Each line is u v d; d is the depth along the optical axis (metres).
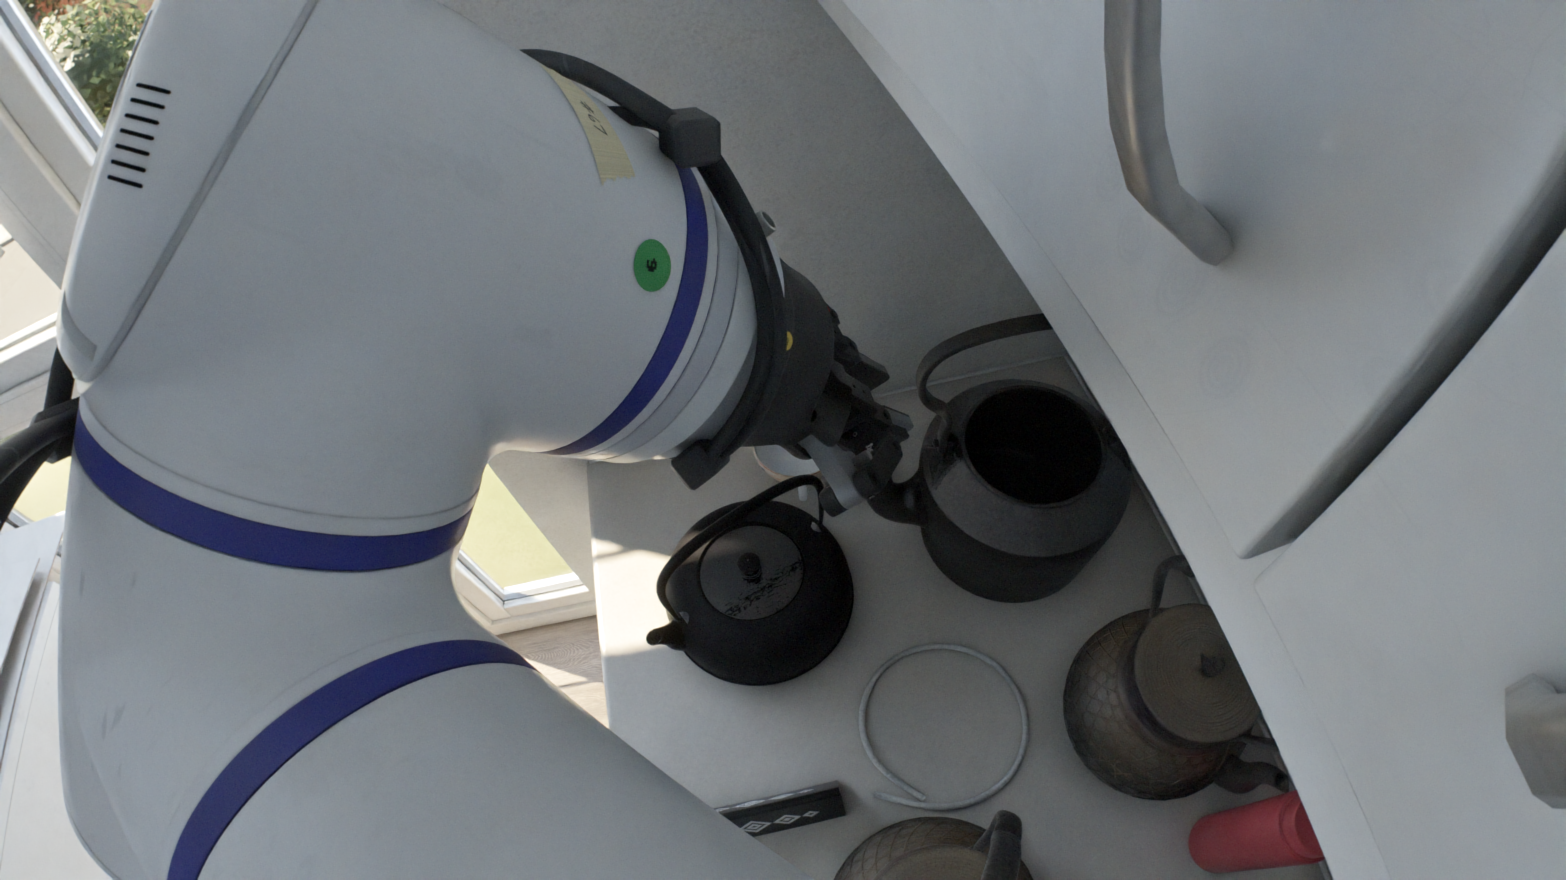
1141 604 0.632
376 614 0.123
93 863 0.572
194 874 0.081
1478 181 0.058
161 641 0.103
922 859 0.410
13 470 0.080
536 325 0.137
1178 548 0.658
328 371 0.108
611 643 0.661
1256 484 0.115
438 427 0.130
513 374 0.141
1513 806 0.062
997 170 0.196
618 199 0.145
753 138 0.517
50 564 0.660
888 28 0.251
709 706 0.618
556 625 1.644
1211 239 0.104
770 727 0.602
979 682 0.608
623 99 0.158
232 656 0.103
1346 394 0.089
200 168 0.077
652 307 0.159
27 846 0.491
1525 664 0.062
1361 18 0.067
